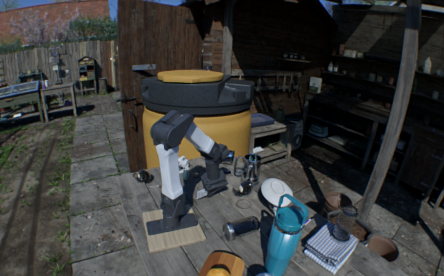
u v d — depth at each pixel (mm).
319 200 2282
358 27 3031
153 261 677
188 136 742
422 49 2252
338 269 648
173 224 794
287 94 3441
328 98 3235
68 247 1468
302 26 3094
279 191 903
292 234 552
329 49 3617
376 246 1449
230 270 601
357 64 3235
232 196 1051
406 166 2357
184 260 695
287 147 3095
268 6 2627
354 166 3036
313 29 3253
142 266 1439
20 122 4212
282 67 3170
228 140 1617
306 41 3255
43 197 1972
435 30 1991
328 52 3675
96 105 5650
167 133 640
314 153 3407
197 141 787
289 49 3112
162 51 2170
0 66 4845
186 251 732
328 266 650
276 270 629
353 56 3123
